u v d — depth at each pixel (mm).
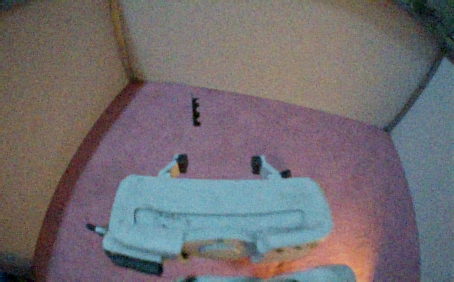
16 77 200
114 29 647
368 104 806
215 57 784
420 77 558
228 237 97
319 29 587
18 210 204
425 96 565
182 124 753
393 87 674
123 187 131
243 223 122
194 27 671
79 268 281
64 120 485
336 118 898
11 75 175
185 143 690
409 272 314
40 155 358
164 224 113
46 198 370
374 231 483
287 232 107
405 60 537
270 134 767
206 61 807
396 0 341
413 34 423
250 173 634
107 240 96
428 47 420
